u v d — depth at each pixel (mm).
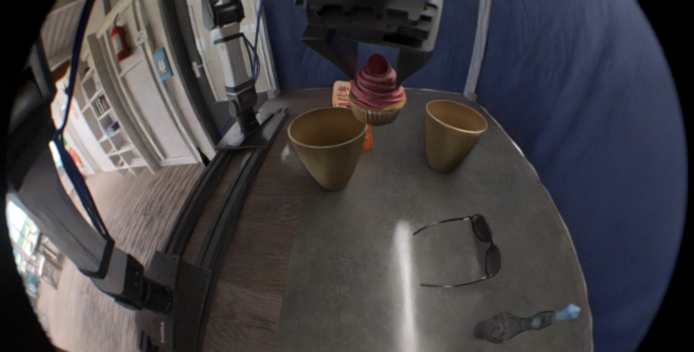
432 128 383
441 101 428
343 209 409
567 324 132
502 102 604
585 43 136
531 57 372
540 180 422
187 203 382
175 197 1491
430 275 297
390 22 86
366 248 345
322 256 337
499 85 595
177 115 1373
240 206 408
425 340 216
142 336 138
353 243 354
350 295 285
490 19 506
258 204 427
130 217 1283
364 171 485
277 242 359
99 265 75
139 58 842
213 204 429
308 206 418
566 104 283
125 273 124
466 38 639
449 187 434
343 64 154
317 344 224
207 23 279
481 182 438
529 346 146
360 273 312
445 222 370
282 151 561
